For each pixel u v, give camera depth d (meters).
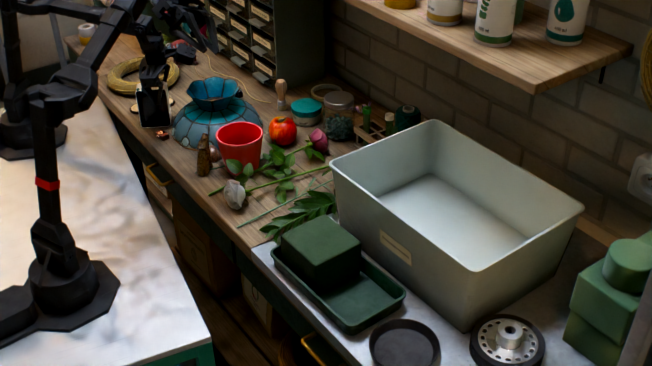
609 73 1.331
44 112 1.236
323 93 2.008
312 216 1.526
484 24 1.209
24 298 1.369
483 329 1.237
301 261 1.330
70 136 1.972
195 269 2.403
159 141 1.805
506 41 1.223
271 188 1.633
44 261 1.395
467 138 1.477
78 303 1.401
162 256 1.553
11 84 1.828
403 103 1.910
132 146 2.069
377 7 1.379
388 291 1.343
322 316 1.302
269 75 2.090
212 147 1.718
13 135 1.875
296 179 1.662
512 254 1.192
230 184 1.550
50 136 1.266
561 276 1.382
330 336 1.277
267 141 1.800
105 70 3.003
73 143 1.941
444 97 1.756
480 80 1.630
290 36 1.943
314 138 1.719
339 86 2.042
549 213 1.351
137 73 2.125
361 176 1.473
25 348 1.334
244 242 1.480
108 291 1.450
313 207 1.546
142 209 1.693
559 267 1.404
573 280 1.372
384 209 1.297
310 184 1.592
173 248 2.555
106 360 1.311
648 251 1.121
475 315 1.242
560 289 1.352
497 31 1.206
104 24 1.335
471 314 1.229
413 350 1.230
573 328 1.212
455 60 1.677
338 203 1.446
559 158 1.510
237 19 2.126
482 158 1.457
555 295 1.339
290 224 1.496
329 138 1.809
